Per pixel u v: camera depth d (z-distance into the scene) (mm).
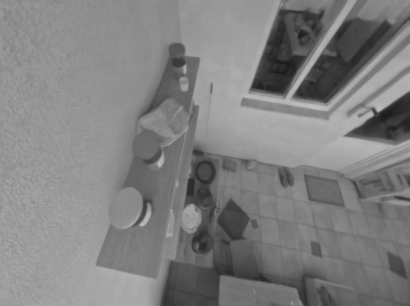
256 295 1125
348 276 1792
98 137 375
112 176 450
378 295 1724
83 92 317
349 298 1595
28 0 211
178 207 831
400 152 1714
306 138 1744
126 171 528
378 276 1805
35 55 227
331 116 1420
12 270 228
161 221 470
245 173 2320
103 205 424
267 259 1835
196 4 902
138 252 432
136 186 515
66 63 275
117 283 553
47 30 239
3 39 191
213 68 1224
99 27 340
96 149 373
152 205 490
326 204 2160
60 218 297
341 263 1848
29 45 218
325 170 2393
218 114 1665
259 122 1658
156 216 476
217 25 972
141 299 844
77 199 333
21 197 229
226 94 1418
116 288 549
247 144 2061
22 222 234
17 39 204
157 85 725
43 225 266
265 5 853
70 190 313
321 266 1826
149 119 562
